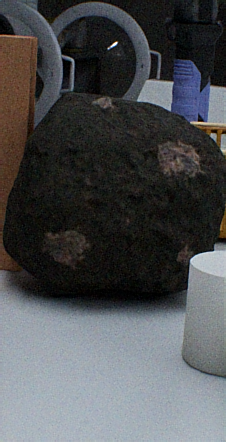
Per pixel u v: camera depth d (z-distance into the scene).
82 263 0.567
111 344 0.525
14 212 0.589
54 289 0.589
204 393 0.464
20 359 0.494
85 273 0.570
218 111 1.302
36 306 0.581
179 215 0.569
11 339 0.522
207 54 0.969
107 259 0.569
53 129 0.574
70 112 0.582
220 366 0.485
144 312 0.582
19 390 0.454
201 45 0.962
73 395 0.453
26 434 0.408
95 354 0.508
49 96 3.165
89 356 0.505
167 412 0.440
